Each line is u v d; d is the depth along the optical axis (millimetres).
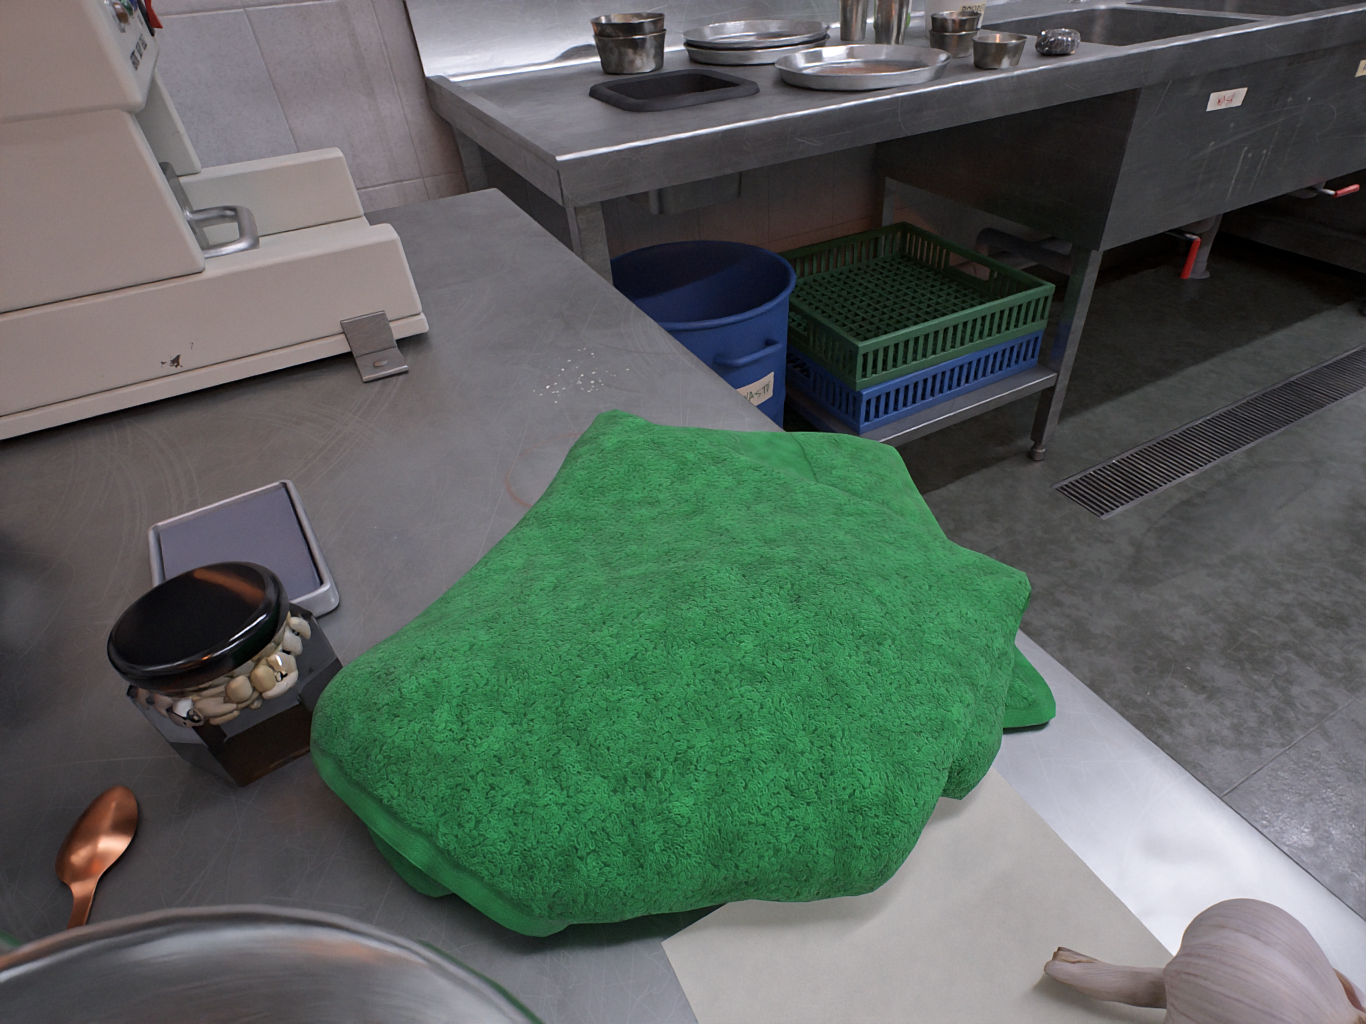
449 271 661
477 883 221
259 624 252
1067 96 1223
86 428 480
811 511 316
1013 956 218
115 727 298
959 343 1537
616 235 1757
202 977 93
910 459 1872
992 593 291
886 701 241
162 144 633
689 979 218
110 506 413
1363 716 1250
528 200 1620
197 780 278
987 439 1923
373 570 362
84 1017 91
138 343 468
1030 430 1945
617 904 218
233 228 681
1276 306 2417
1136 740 271
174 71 1239
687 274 1610
